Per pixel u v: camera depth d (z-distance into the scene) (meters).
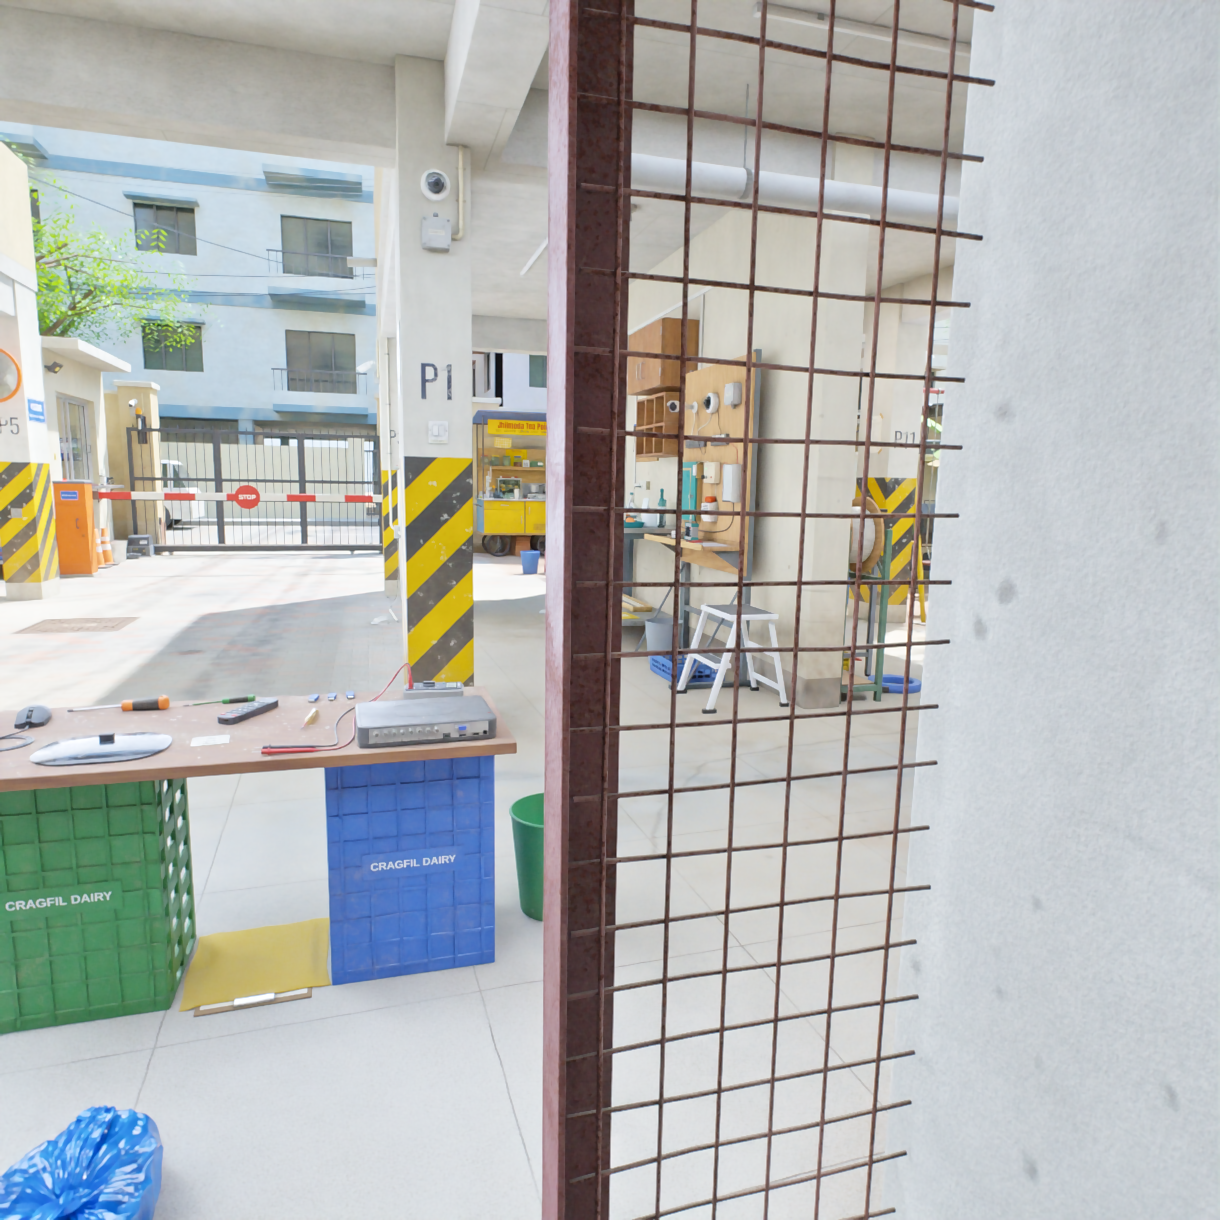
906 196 3.528
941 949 0.474
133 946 1.682
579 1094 0.461
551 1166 0.438
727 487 4.548
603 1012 0.457
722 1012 0.448
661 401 5.536
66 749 1.593
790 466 4.229
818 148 3.762
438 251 3.277
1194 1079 0.329
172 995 1.756
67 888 1.629
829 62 0.384
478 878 1.870
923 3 2.746
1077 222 0.371
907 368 6.580
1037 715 0.401
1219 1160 0.320
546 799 0.426
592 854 0.441
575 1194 0.470
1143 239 0.340
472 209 4.904
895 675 4.754
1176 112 0.325
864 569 4.364
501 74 2.661
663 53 3.093
